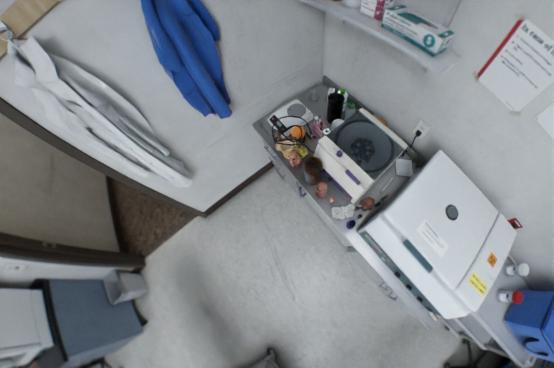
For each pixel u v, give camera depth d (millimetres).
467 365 1071
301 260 1566
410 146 1091
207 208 1642
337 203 1025
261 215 1729
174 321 1278
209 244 1603
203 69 678
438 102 777
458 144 811
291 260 1566
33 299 426
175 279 1446
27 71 199
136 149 669
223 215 1722
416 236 632
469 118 686
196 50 640
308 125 1207
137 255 1440
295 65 1146
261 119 1265
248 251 1590
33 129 312
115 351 953
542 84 366
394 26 568
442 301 593
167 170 868
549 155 444
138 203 1746
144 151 704
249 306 1392
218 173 1413
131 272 1360
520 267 652
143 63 546
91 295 877
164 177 924
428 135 947
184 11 479
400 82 889
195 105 839
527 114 460
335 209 1006
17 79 179
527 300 589
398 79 887
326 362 1197
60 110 346
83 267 846
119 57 460
